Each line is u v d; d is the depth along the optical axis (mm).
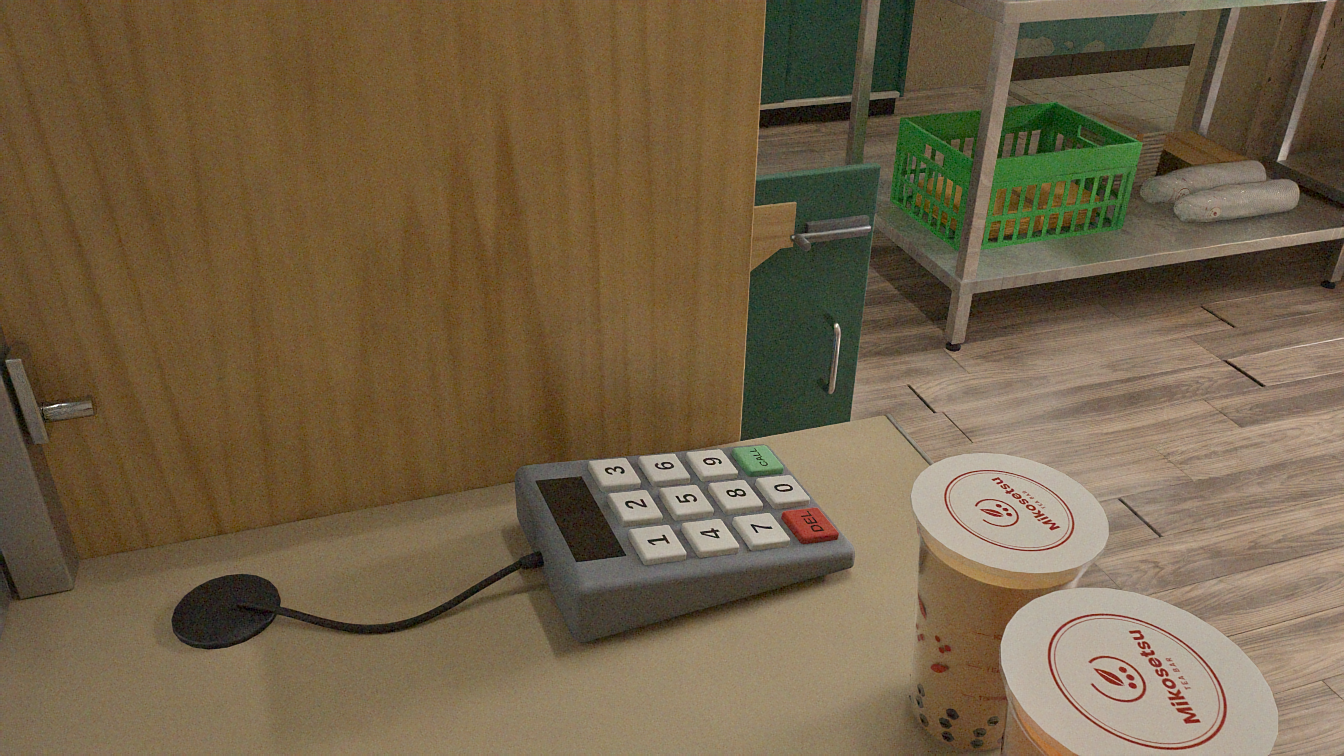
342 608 640
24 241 572
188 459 663
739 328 743
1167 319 2913
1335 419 2507
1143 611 423
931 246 2810
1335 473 2327
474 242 652
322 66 575
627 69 628
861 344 2776
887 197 3090
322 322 647
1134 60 4928
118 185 573
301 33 564
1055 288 3061
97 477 650
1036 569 474
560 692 587
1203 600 1987
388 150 608
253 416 663
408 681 592
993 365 2695
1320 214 3029
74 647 610
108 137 560
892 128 4218
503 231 654
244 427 664
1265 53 3371
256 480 685
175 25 544
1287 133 3435
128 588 651
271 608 625
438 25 584
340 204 615
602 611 602
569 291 688
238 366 644
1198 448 2400
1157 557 2087
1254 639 1904
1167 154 3249
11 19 520
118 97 552
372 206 621
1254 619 1946
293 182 601
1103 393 2590
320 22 564
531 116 624
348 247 629
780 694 588
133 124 560
